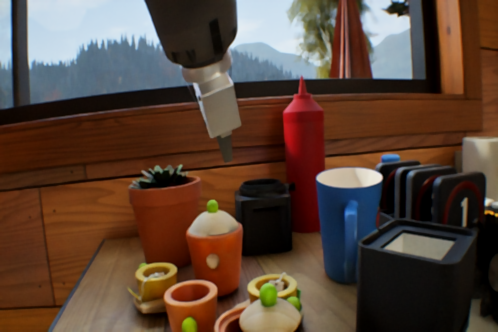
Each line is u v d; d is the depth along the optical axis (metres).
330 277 0.458
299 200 0.651
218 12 0.362
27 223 0.675
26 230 0.676
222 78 0.409
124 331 0.369
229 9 0.373
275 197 0.565
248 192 0.574
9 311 0.683
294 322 0.263
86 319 0.393
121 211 0.711
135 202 0.515
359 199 0.408
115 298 0.446
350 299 0.402
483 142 0.698
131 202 0.526
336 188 0.414
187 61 0.387
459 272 0.228
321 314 0.379
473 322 0.311
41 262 0.688
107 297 0.449
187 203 0.527
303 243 0.605
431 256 0.302
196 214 0.556
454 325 0.233
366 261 0.277
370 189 0.407
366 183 0.474
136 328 0.375
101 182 0.697
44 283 0.694
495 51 0.851
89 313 0.407
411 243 0.317
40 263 0.688
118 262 0.573
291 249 0.579
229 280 0.435
